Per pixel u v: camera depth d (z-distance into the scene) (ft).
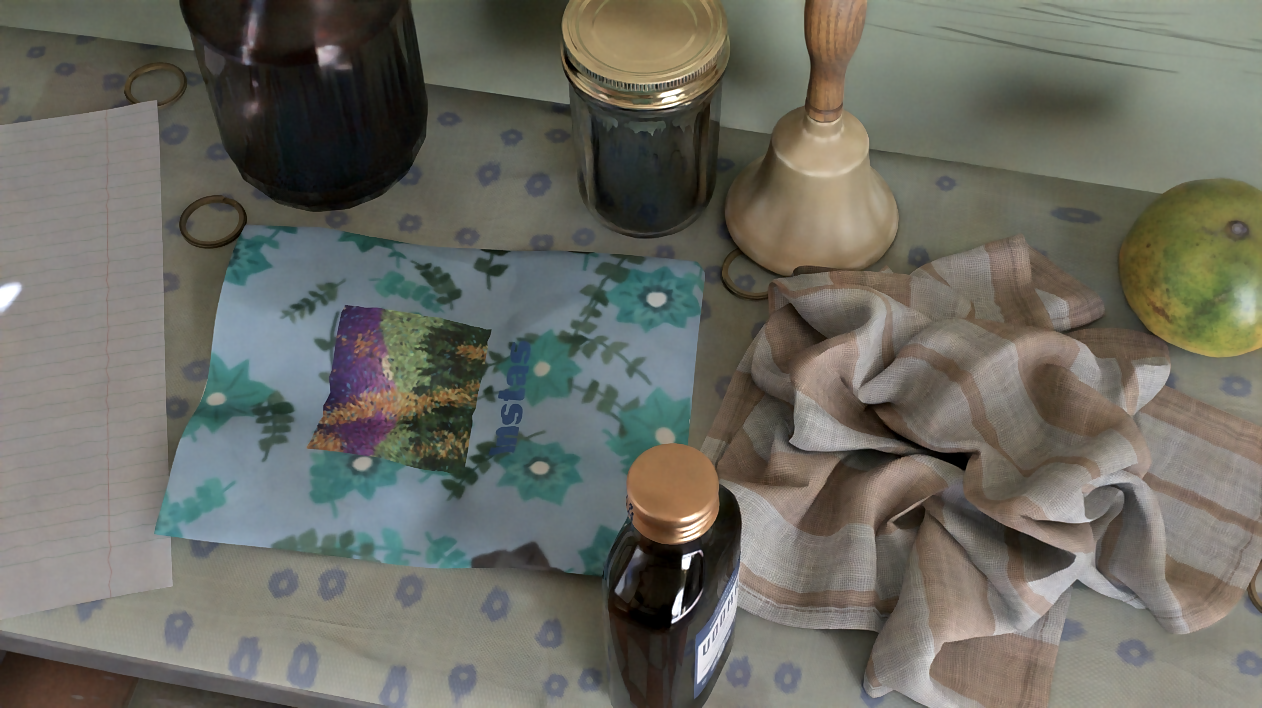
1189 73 2.759
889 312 2.476
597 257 2.686
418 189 2.797
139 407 2.556
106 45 3.019
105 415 2.550
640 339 2.573
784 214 2.635
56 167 2.835
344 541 2.406
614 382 2.543
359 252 2.681
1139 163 2.942
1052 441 2.436
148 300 2.674
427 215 2.765
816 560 2.376
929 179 2.798
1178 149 2.897
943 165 2.829
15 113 2.910
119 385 2.583
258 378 2.579
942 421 2.385
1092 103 2.854
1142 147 2.910
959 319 2.496
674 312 2.611
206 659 2.352
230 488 2.442
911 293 2.556
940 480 2.364
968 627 2.259
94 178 2.820
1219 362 2.574
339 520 2.417
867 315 2.435
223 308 2.594
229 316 2.592
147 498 2.471
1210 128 2.844
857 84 2.932
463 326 2.619
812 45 2.425
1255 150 2.862
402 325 2.594
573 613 2.358
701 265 2.697
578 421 2.528
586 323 2.604
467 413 2.535
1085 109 2.868
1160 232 2.490
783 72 2.945
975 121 2.943
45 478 2.494
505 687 2.306
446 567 2.395
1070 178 3.005
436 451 2.501
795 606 2.343
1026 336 2.454
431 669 2.322
